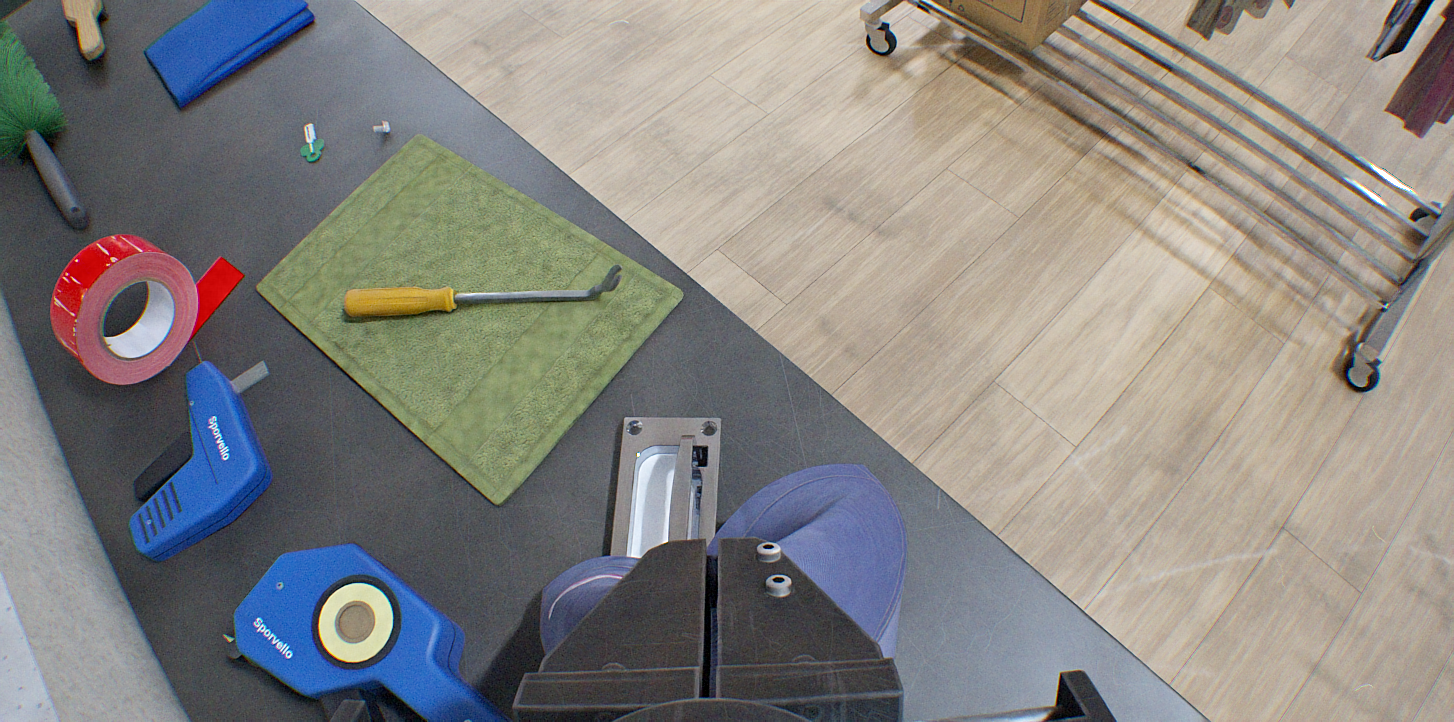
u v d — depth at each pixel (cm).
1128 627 130.1
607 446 56.9
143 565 55.5
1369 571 127.8
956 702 46.6
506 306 62.8
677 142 191.2
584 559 53.2
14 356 64.7
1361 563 128.7
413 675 46.1
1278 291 157.5
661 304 61.5
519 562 53.5
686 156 188.9
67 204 72.5
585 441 57.3
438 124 73.8
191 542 55.4
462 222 67.2
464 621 51.9
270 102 78.5
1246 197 169.6
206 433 57.4
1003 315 161.5
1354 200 166.5
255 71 81.4
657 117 195.7
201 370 60.2
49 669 39.7
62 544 51.3
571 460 56.7
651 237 178.7
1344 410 143.2
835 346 161.9
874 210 176.6
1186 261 163.2
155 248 59.6
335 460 58.3
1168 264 163.3
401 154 71.9
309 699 50.0
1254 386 148.1
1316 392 145.8
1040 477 144.9
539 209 67.0
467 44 216.8
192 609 53.5
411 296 61.6
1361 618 124.1
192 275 68.5
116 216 73.6
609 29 213.3
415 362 61.2
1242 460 141.4
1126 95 169.0
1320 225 148.6
